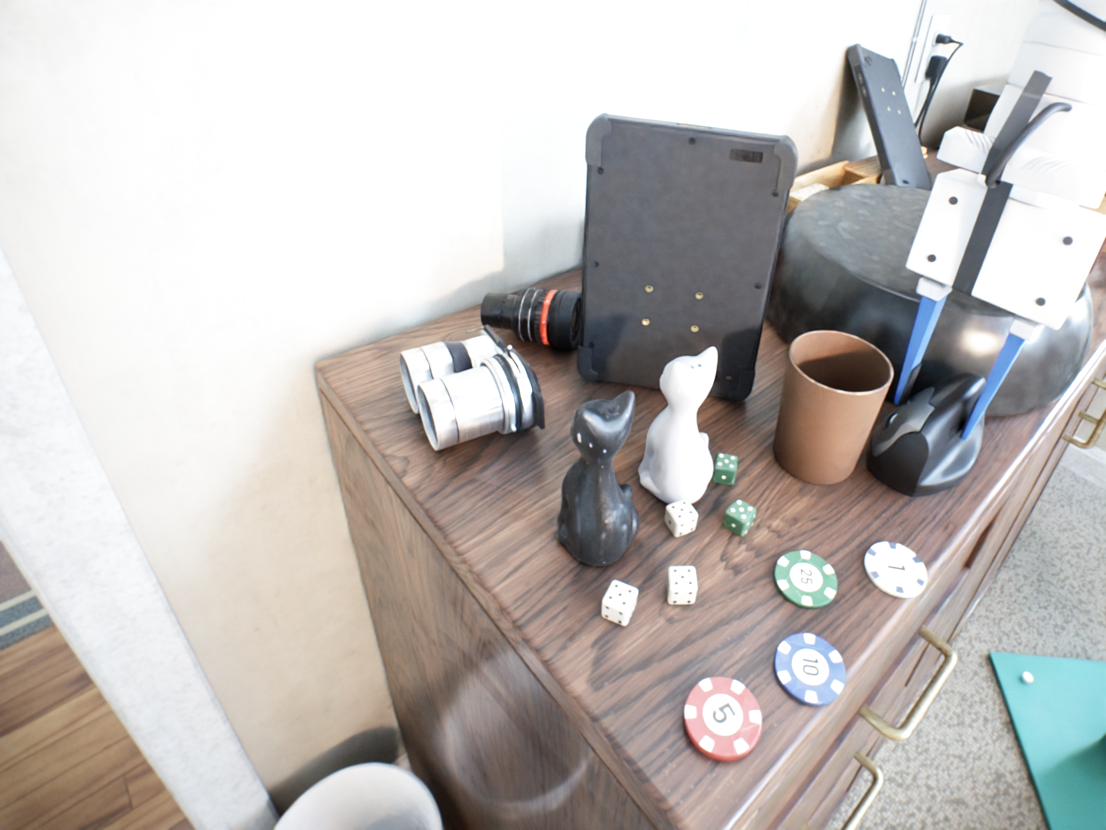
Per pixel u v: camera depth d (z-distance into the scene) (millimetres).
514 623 361
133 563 492
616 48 644
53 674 1001
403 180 543
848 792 873
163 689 560
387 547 537
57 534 450
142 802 874
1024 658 1180
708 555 411
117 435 462
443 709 580
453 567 410
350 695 761
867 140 1100
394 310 589
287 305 516
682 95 738
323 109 474
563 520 408
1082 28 359
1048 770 1014
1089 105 369
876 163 982
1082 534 1466
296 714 709
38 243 385
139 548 492
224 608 587
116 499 466
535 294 568
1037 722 1080
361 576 694
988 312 532
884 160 907
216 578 568
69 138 376
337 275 536
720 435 507
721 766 306
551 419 504
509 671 392
